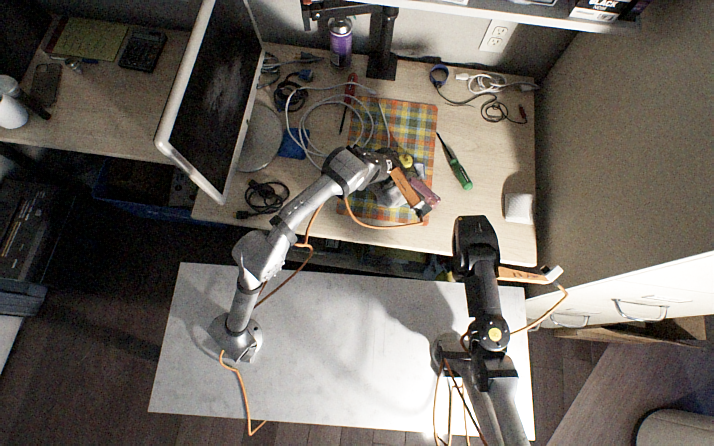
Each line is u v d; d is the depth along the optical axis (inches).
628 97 30.07
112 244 67.80
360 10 37.11
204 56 30.17
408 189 33.68
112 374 61.29
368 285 41.95
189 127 29.18
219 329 34.82
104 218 64.75
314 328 40.35
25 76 44.54
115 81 44.65
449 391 38.74
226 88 34.30
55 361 61.69
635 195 27.75
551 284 37.79
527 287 42.91
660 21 27.69
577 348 64.43
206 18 29.65
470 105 44.86
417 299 41.60
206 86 30.97
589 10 27.22
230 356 34.93
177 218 65.43
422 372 39.25
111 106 43.56
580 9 27.27
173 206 68.46
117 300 64.98
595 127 34.01
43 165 61.56
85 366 61.57
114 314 64.24
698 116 23.27
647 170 26.90
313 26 44.74
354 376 38.96
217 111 33.23
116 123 42.87
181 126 28.12
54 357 61.88
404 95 45.06
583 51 37.91
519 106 44.66
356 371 39.11
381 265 60.10
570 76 39.83
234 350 34.49
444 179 41.72
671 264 24.10
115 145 42.00
